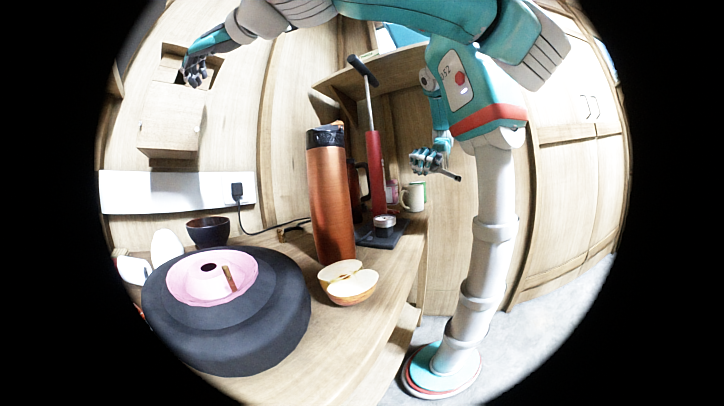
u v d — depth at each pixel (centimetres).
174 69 10.1
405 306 64.6
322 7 7.5
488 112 19.8
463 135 29.2
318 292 15.5
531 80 6.5
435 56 29.4
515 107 17.6
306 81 71.5
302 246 30.7
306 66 71.5
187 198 21.2
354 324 10.0
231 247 17.4
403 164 81.5
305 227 44.9
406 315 56.8
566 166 33.5
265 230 39.1
